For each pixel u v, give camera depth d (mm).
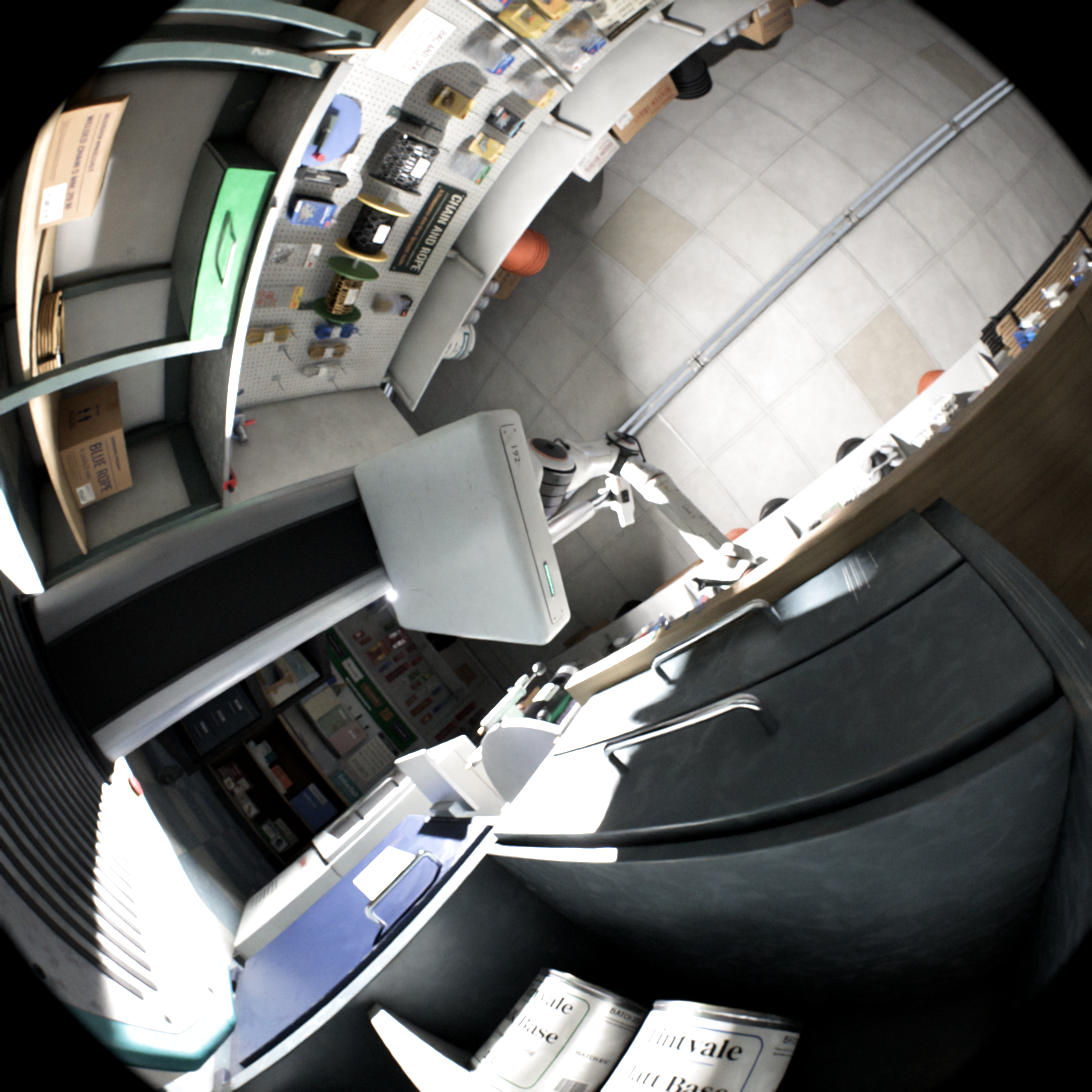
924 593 179
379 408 2108
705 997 309
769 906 161
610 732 396
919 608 174
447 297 1829
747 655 321
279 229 902
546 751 821
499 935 284
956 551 171
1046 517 165
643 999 287
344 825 1207
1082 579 137
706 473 2602
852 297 1614
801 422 2126
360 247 1101
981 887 70
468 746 1219
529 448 643
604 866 227
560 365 2847
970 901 74
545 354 2870
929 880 94
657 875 200
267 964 331
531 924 308
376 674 3844
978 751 85
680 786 233
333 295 1248
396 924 357
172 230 559
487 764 994
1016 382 153
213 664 370
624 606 3027
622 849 226
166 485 1083
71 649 204
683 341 2326
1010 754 67
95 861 91
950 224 930
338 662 3652
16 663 108
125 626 273
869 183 1142
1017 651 86
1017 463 177
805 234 1587
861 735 148
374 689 3746
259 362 1368
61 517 679
